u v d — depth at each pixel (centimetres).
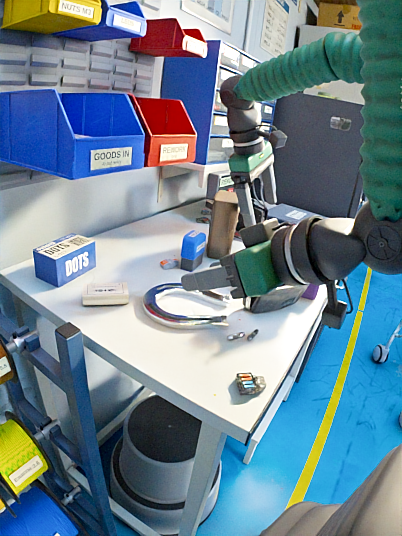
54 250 55.7
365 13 18.6
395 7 16.4
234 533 91.4
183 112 62.6
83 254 59.4
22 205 61.0
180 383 39.7
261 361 45.1
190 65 76.0
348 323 219.3
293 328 53.1
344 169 109.4
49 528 61.5
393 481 29.9
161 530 85.9
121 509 82.3
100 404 109.2
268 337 50.3
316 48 39.9
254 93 51.6
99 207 80.6
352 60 36.6
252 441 111.4
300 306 59.7
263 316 55.5
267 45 126.0
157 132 67.6
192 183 114.8
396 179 21.1
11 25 40.2
